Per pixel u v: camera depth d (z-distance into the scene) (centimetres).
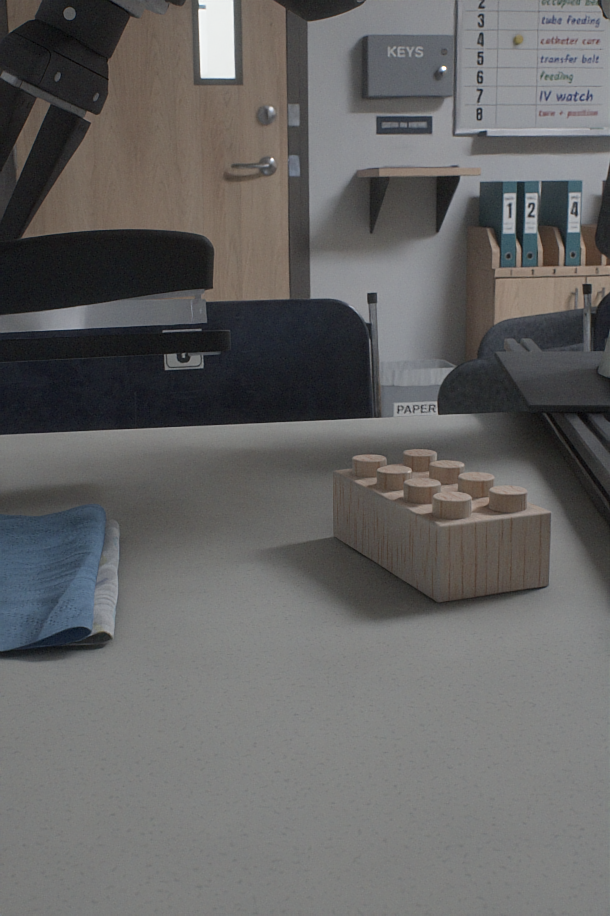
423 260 440.3
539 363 112.2
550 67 431.3
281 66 417.6
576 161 441.3
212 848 38.1
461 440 97.2
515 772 42.7
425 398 425.6
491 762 43.5
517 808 40.3
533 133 427.0
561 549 68.3
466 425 103.1
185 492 81.9
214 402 158.8
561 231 419.3
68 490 82.8
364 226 434.4
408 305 442.9
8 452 94.8
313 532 72.2
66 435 101.0
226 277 429.8
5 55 71.1
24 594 59.0
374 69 414.7
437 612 58.6
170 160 418.5
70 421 153.0
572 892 35.5
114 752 44.6
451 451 93.3
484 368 249.0
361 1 82.1
